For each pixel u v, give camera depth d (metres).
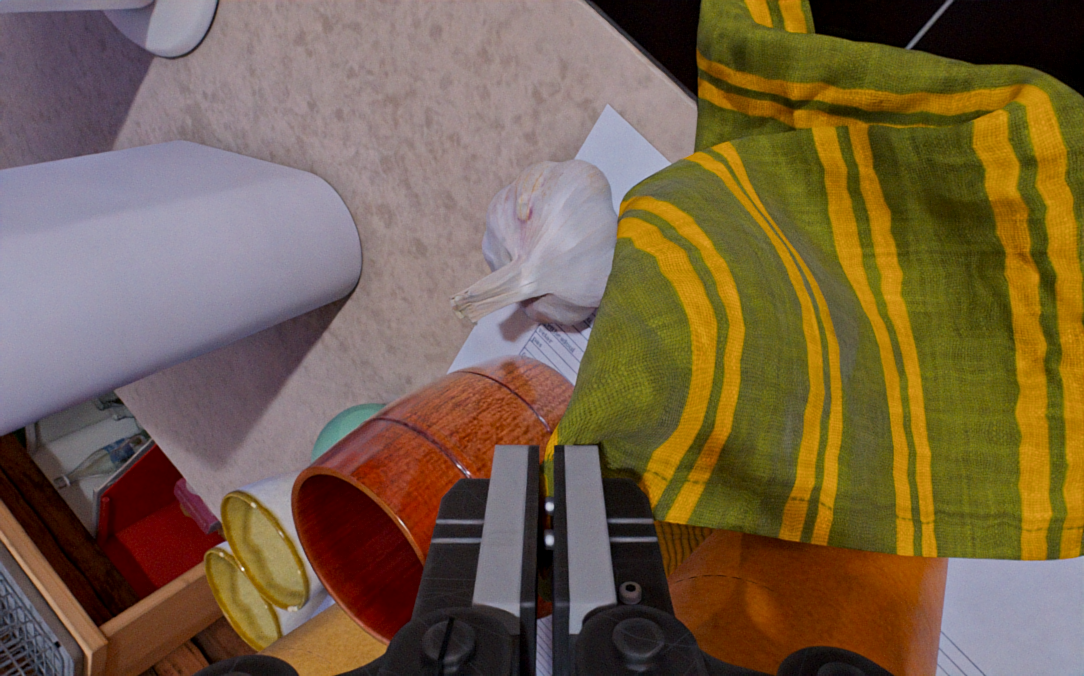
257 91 0.363
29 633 1.321
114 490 1.500
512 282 0.236
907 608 0.177
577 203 0.239
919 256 0.212
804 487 0.164
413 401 0.278
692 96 0.237
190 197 0.316
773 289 0.163
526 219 0.240
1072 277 0.187
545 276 0.239
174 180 0.339
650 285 0.139
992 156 0.177
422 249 0.339
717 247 0.158
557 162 0.251
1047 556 0.204
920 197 0.198
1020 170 0.177
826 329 0.179
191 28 0.363
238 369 0.488
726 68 0.209
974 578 0.245
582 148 0.267
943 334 0.215
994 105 0.185
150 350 0.288
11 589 1.227
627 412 0.117
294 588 0.457
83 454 1.726
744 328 0.146
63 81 0.473
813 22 0.208
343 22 0.312
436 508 0.243
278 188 0.339
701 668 0.067
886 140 0.195
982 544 0.203
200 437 0.567
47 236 0.270
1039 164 0.174
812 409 0.165
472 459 0.258
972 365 0.213
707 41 0.206
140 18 0.377
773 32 0.196
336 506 0.293
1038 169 0.175
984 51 0.187
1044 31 0.179
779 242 0.188
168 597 1.304
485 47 0.275
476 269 0.324
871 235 0.215
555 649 0.078
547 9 0.254
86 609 1.576
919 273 0.214
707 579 0.174
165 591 1.307
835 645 0.154
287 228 0.330
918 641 0.173
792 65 0.198
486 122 0.289
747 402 0.145
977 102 0.187
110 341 0.272
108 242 0.278
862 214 0.214
